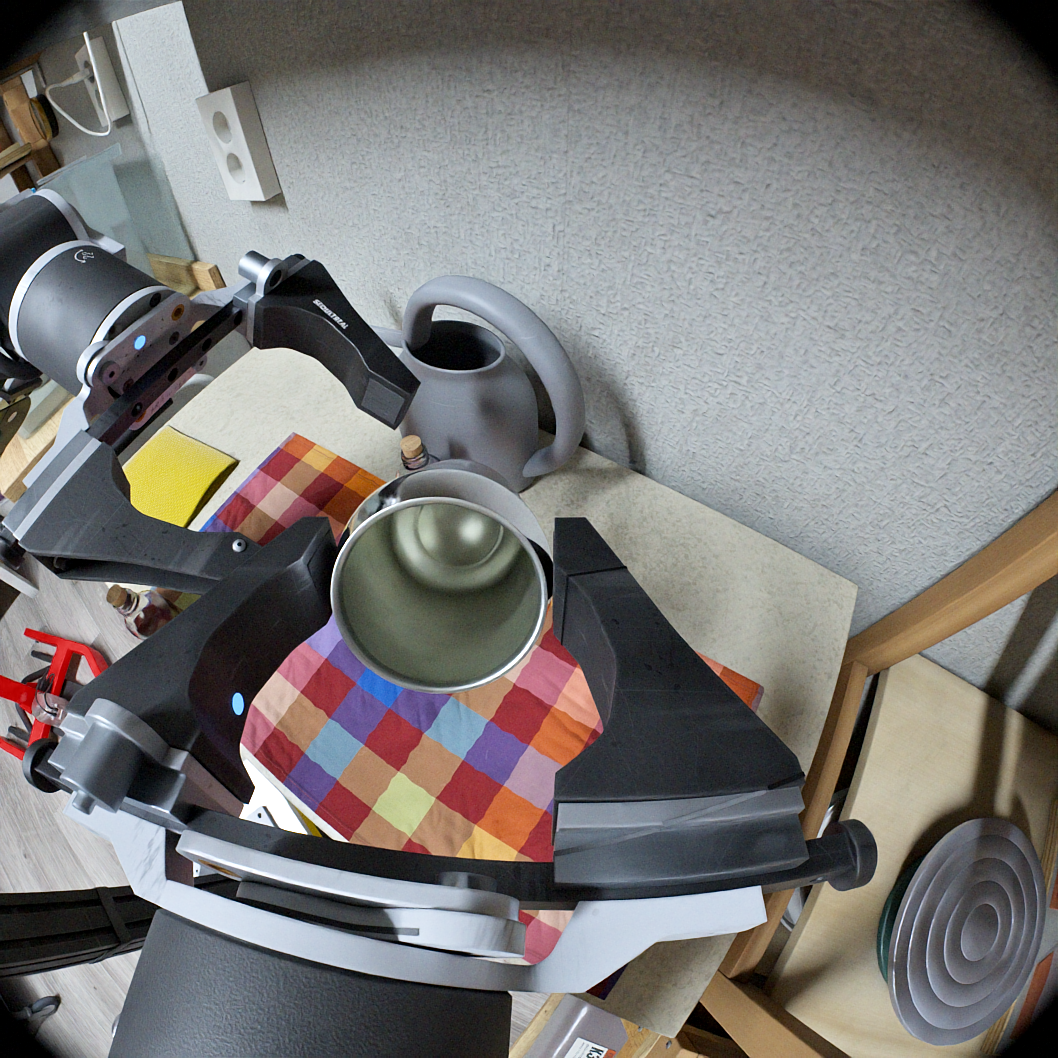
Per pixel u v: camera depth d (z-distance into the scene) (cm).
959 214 14.3
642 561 38.0
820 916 25.9
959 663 36.2
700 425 36.5
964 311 17.6
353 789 28.6
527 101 22.2
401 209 34.4
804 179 18.2
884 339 22.1
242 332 16.9
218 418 48.6
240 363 54.2
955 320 18.3
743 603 35.7
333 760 29.6
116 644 117.9
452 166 28.8
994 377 18.7
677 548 38.5
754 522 41.2
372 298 46.2
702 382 33.2
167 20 22.5
